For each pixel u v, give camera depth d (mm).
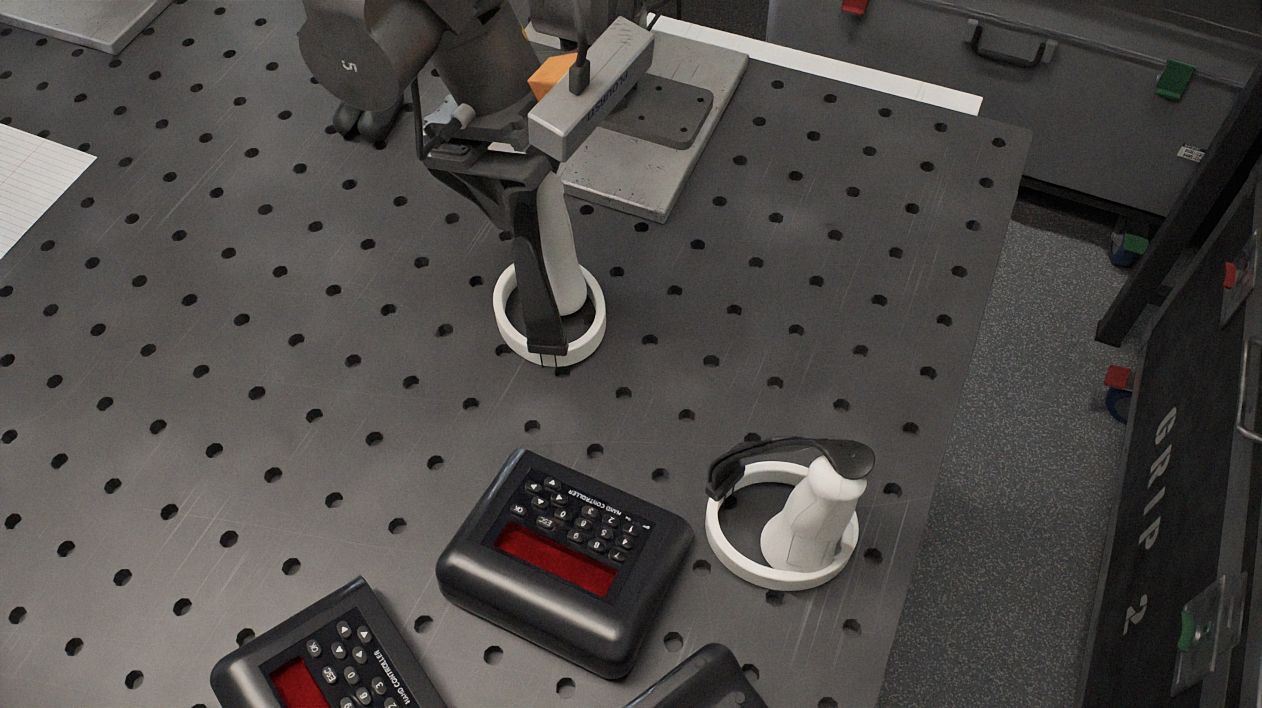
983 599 1447
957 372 723
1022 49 1515
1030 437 1596
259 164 859
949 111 877
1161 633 1024
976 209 812
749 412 707
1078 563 1474
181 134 883
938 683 1380
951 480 1556
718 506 652
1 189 851
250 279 787
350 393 724
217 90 915
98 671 612
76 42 957
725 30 2187
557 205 675
